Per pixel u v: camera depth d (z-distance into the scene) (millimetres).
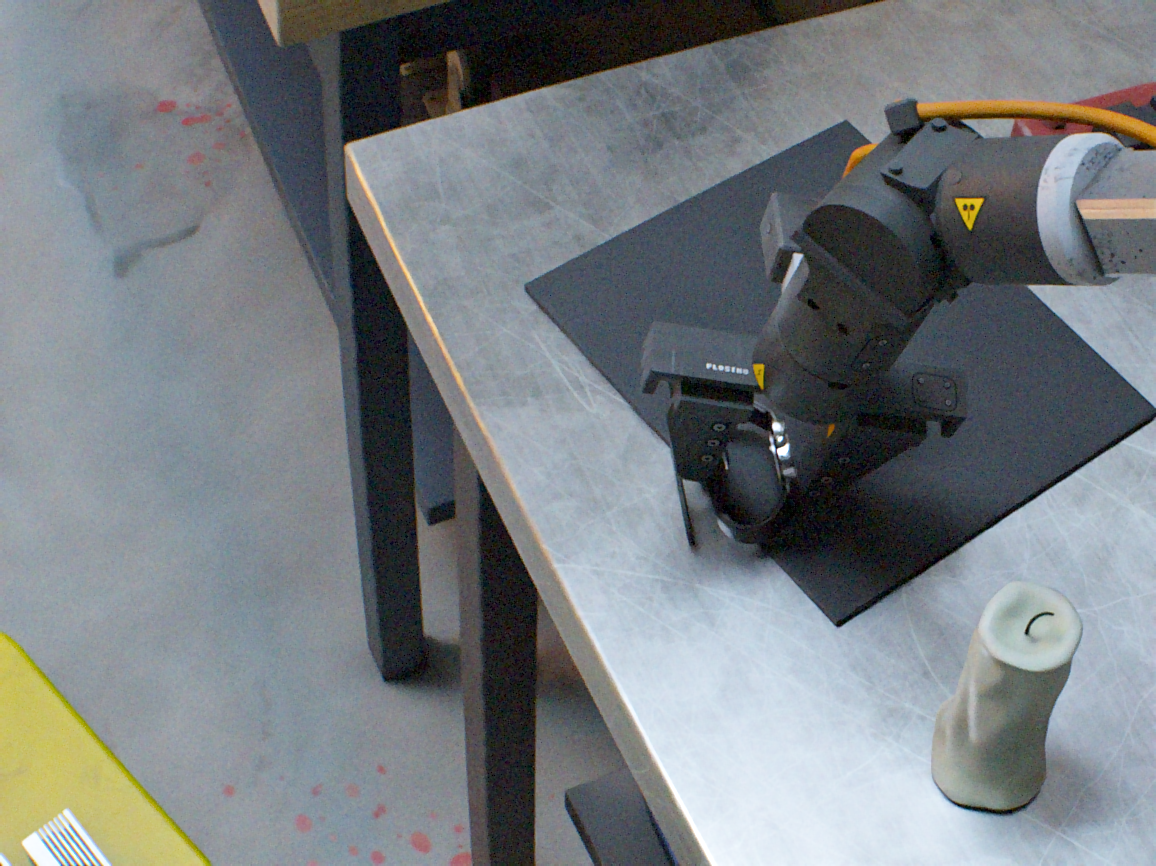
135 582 1965
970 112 842
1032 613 904
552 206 1132
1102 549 1064
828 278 849
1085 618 1038
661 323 940
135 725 1879
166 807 1839
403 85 2141
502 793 1669
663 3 2275
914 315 840
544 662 2001
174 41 2387
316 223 2015
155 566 1980
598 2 1469
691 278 1113
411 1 1255
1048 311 1143
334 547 2030
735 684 983
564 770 1940
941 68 1246
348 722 1925
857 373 908
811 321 888
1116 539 1069
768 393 940
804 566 1022
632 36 2237
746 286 1116
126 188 2244
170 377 2110
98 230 2203
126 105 2315
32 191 2219
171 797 1846
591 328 1082
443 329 1071
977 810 967
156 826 1148
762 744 968
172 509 2020
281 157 2057
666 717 967
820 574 1021
